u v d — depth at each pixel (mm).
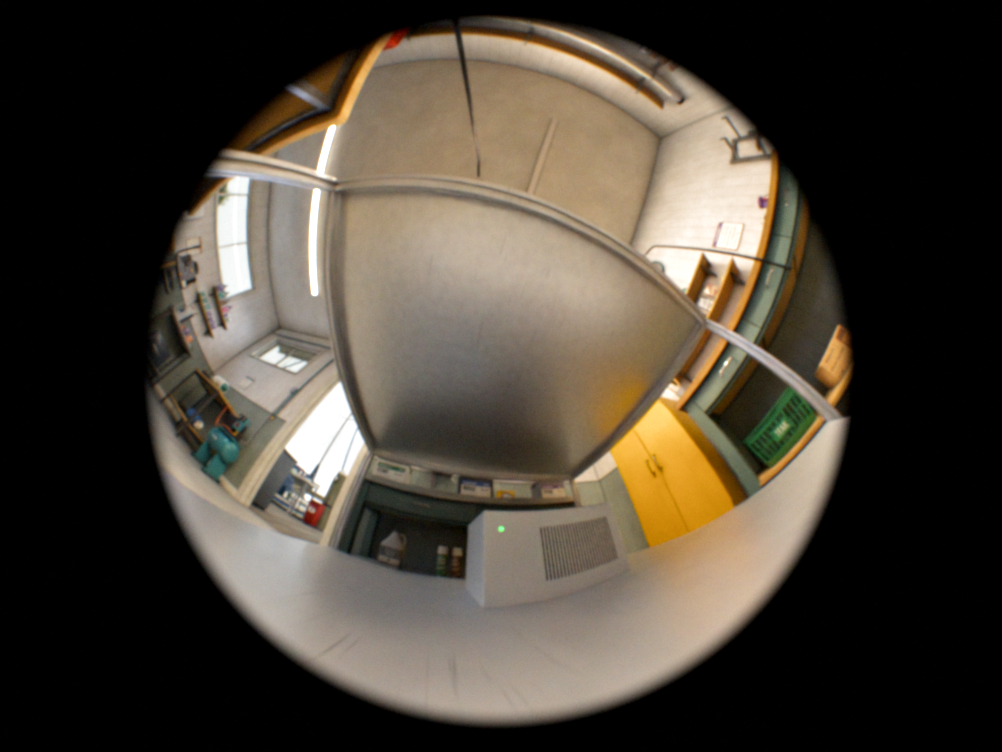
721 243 609
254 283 1278
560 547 302
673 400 1136
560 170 1347
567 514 382
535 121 918
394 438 776
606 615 80
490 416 679
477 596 215
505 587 212
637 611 62
